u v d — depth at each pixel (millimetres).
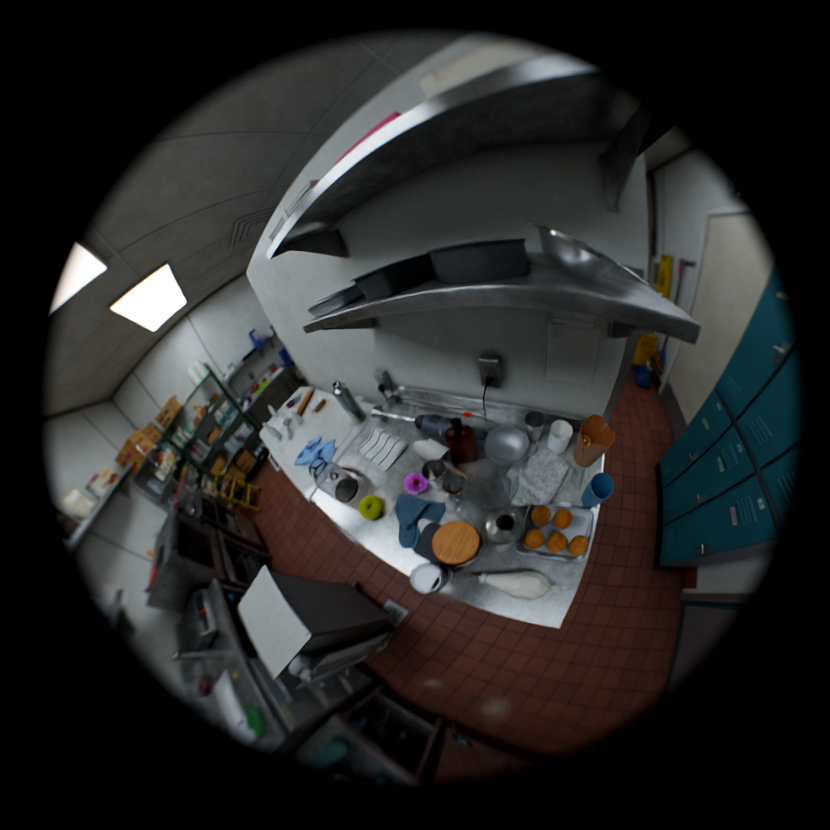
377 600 976
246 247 1134
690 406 613
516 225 306
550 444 603
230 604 347
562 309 221
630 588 385
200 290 1063
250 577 794
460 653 543
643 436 1089
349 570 1200
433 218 384
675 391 868
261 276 935
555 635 433
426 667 483
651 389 1319
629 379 1574
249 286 1941
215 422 1941
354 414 1056
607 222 160
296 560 1296
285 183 550
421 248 481
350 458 887
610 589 479
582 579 657
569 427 576
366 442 920
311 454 987
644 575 376
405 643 666
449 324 658
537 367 591
